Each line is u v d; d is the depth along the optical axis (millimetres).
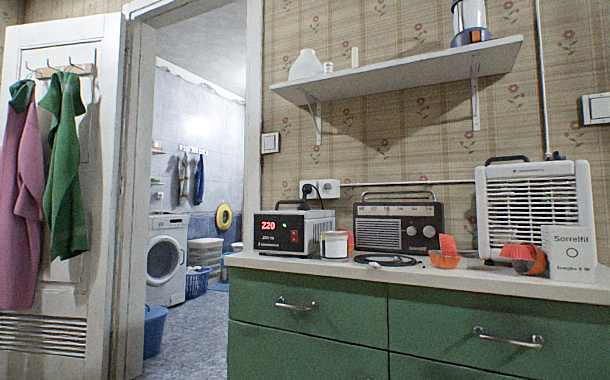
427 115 1025
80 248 1554
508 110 925
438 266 684
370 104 1113
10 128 1595
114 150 1646
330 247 763
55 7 2157
